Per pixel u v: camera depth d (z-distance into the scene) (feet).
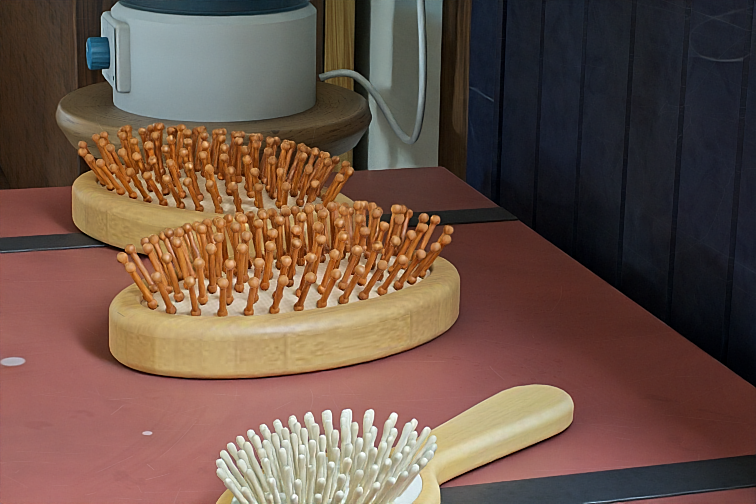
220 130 3.927
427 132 5.355
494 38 4.530
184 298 3.164
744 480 2.713
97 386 3.054
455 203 4.249
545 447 2.835
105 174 3.849
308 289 3.116
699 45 3.522
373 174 4.503
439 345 3.286
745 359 3.425
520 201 4.477
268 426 2.897
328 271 3.182
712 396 3.063
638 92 3.796
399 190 4.356
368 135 5.931
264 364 3.089
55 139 6.663
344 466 2.435
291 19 4.928
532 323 3.416
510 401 2.872
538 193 4.361
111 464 2.739
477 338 3.327
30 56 7.260
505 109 4.535
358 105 5.136
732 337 3.469
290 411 2.961
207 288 3.171
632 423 2.939
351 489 2.428
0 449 2.786
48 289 3.560
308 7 5.046
